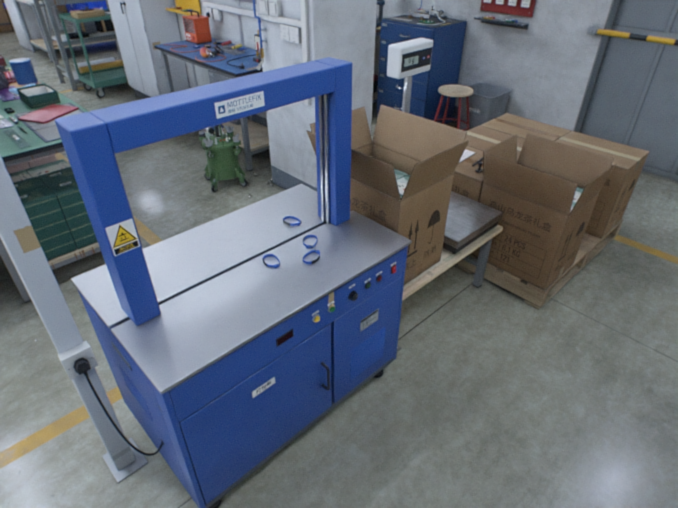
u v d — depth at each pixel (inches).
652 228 127.75
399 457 73.77
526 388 84.52
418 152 82.52
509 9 159.74
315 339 63.97
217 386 54.18
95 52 292.64
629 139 154.87
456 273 111.71
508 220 98.21
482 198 100.68
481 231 92.99
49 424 78.55
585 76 151.63
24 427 78.11
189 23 166.89
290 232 71.71
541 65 160.14
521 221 96.04
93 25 230.57
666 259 116.19
